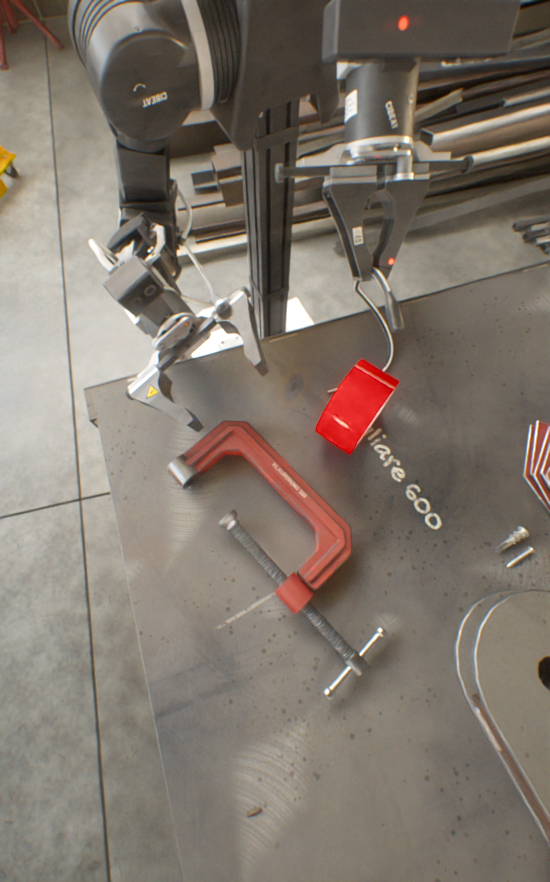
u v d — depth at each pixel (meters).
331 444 0.481
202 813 0.361
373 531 0.446
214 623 0.414
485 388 0.508
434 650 0.406
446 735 0.382
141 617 0.415
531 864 0.350
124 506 0.454
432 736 0.381
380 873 0.347
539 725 0.346
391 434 0.486
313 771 0.372
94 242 0.394
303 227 1.806
